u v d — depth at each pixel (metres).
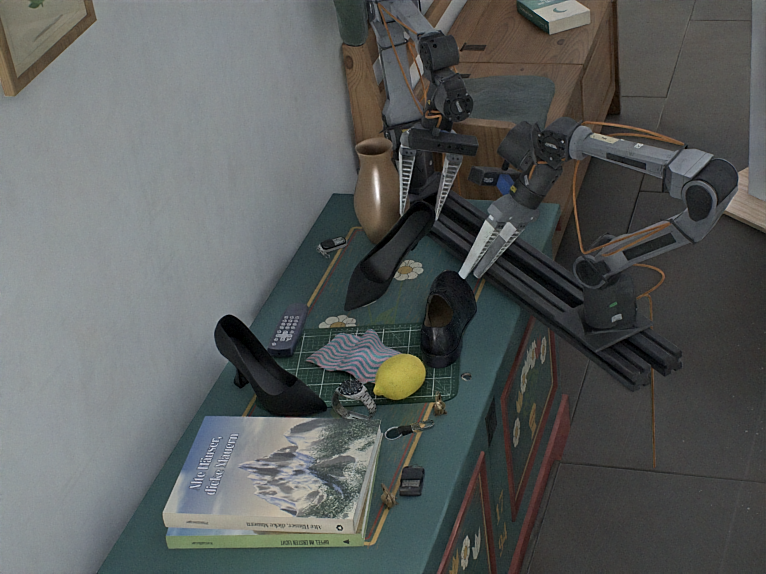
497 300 2.732
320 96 3.247
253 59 2.876
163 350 2.577
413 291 2.791
